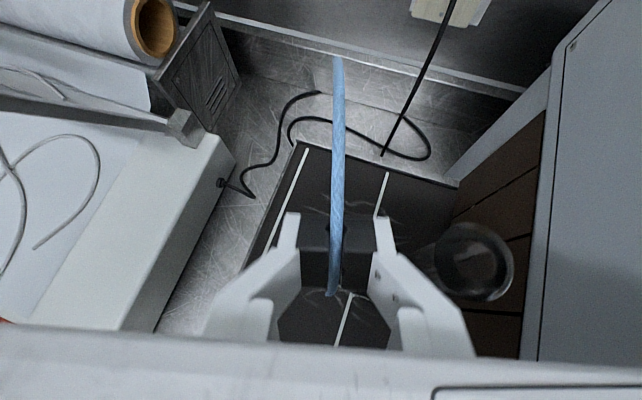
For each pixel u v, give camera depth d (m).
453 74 0.447
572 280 0.147
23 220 0.385
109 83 0.424
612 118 0.155
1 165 0.406
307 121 0.537
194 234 0.446
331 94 0.552
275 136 0.528
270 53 0.507
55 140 0.430
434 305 0.064
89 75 0.427
